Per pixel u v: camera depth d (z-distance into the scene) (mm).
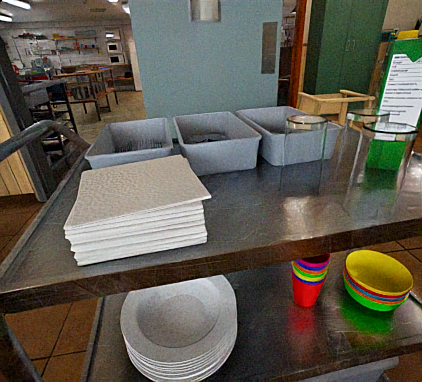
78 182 526
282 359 497
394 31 4180
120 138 695
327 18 3700
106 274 289
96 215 294
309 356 499
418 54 412
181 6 1605
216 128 735
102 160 464
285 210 396
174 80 1808
